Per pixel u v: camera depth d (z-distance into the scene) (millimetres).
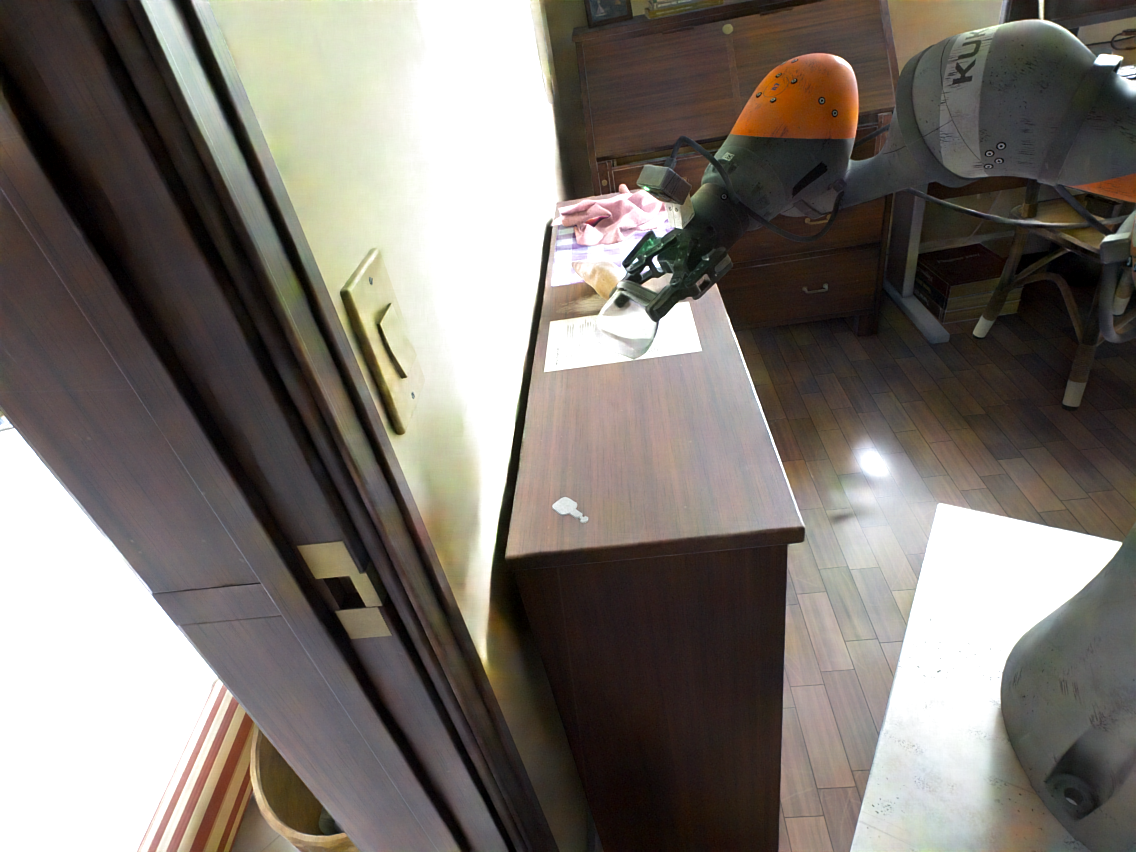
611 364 995
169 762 1500
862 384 2202
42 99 261
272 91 376
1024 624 538
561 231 1507
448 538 588
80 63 253
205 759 1311
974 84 611
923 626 552
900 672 524
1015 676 481
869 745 1271
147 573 426
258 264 313
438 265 658
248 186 319
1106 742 403
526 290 1173
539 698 877
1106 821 397
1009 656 510
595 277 1172
